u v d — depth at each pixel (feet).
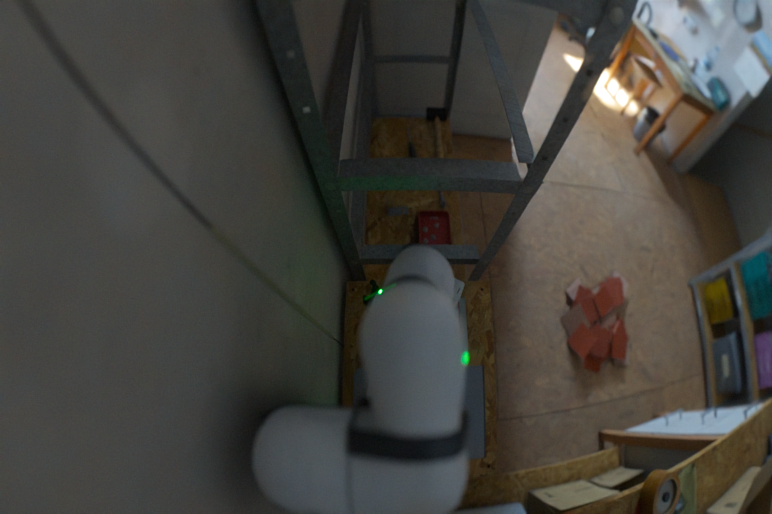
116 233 0.337
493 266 4.985
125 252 0.361
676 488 1.130
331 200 1.641
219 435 0.625
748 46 1.971
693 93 3.573
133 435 0.343
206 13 0.469
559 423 4.125
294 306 1.261
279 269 1.097
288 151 1.142
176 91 0.442
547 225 5.215
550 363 4.440
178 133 0.475
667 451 2.449
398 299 0.613
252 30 0.704
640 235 5.134
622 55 5.508
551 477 3.361
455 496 0.551
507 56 4.067
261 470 0.564
